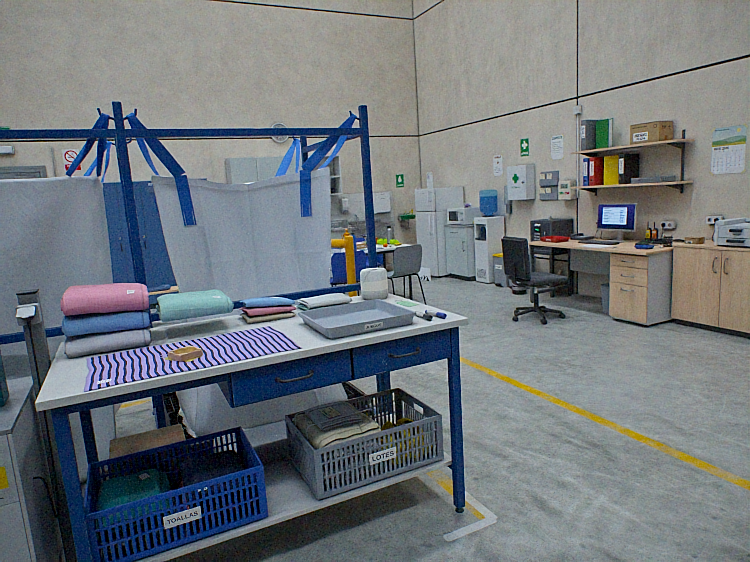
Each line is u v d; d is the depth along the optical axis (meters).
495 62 7.446
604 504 2.335
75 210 2.470
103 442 2.703
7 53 6.735
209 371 1.736
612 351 4.377
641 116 5.530
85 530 1.655
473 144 8.140
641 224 5.697
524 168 6.985
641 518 2.224
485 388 3.756
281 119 8.394
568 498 2.396
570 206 6.558
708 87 4.882
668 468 2.587
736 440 2.813
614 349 4.424
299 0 8.287
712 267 4.586
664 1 5.148
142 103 7.489
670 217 5.386
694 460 2.644
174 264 2.762
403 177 9.498
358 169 9.091
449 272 8.407
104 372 1.755
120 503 1.886
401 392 2.614
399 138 9.367
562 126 6.505
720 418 3.074
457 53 8.202
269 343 1.980
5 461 1.604
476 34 7.736
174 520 1.836
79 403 1.604
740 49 4.598
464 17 7.933
